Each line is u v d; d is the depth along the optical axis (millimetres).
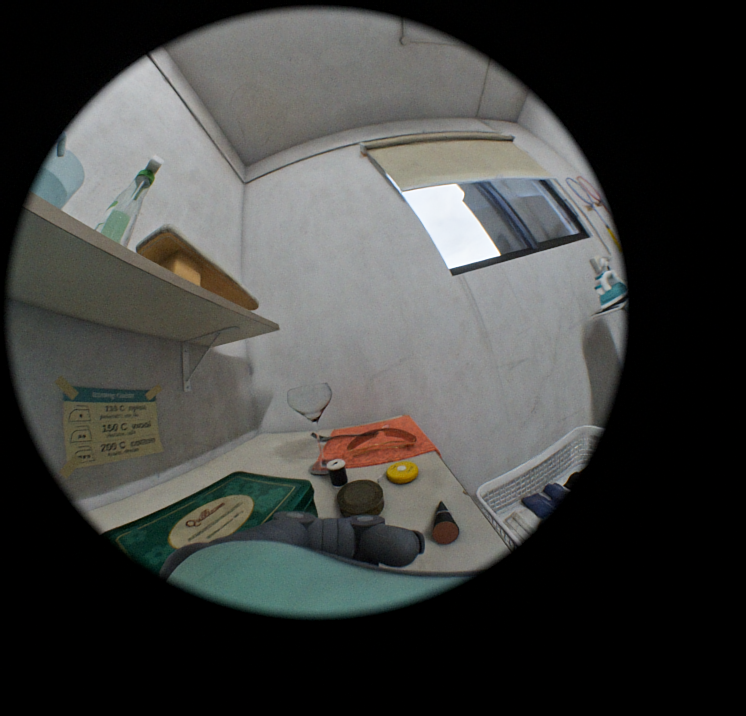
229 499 144
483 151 673
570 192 415
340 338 658
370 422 531
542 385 381
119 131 228
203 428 408
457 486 141
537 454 304
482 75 436
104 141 195
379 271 688
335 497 199
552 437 298
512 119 693
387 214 751
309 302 729
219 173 819
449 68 482
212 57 397
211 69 467
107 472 142
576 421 263
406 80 653
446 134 736
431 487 161
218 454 412
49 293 109
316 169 980
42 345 114
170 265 257
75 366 165
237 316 354
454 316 565
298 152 1111
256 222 959
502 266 546
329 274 741
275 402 652
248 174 1189
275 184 1035
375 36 374
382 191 798
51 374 119
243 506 132
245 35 323
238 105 757
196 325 352
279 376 677
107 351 236
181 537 71
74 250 91
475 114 790
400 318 619
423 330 585
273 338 728
